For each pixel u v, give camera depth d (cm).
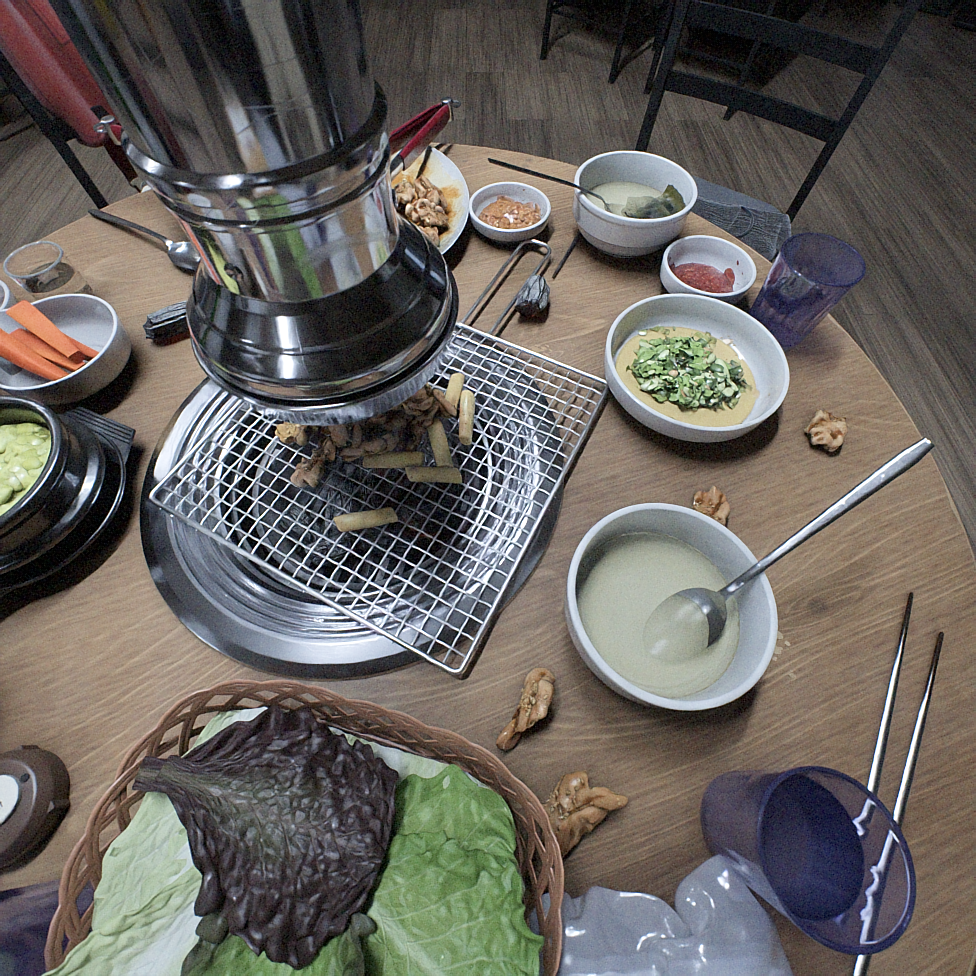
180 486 38.0
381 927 21.9
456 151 62.2
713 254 50.1
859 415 42.8
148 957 22.1
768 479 39.6
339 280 21.3
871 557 36.4
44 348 40.4
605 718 31.1
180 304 45.0
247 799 23.7
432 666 32.5
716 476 39.7
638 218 50.6
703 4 93.4
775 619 28.1
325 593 36.5
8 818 26.5
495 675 32.3
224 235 18.6
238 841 22.7
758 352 43.3
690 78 102.3
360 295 22.3
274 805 23.7
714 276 49.3
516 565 34.5
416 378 26.1
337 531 45.8
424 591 33.8
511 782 25.5
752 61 190.7
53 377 39.1
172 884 23.2
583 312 48.5
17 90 86.0
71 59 86.5
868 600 34.9
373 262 22.0
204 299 23.1
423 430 38.3
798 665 32.7
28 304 41.0
